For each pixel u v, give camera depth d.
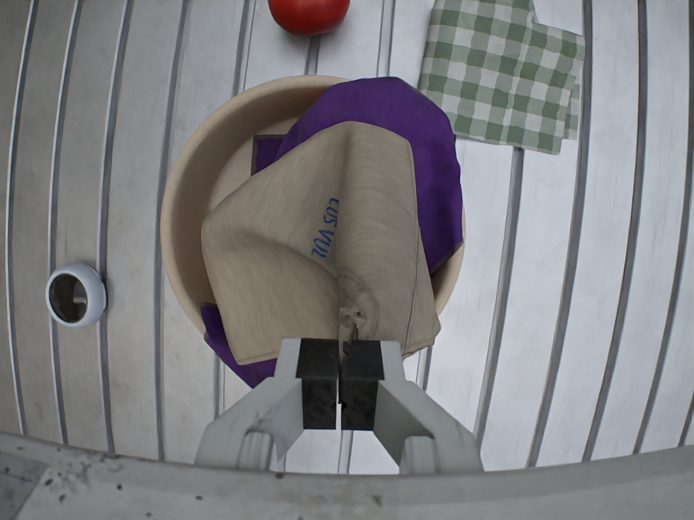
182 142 0.336
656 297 0.336
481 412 0.364
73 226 0.347
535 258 0.337
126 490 0.051
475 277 0.340
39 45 0.330
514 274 0.339
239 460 0.067
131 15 0.327
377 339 0.117
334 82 0.262
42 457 0.054
